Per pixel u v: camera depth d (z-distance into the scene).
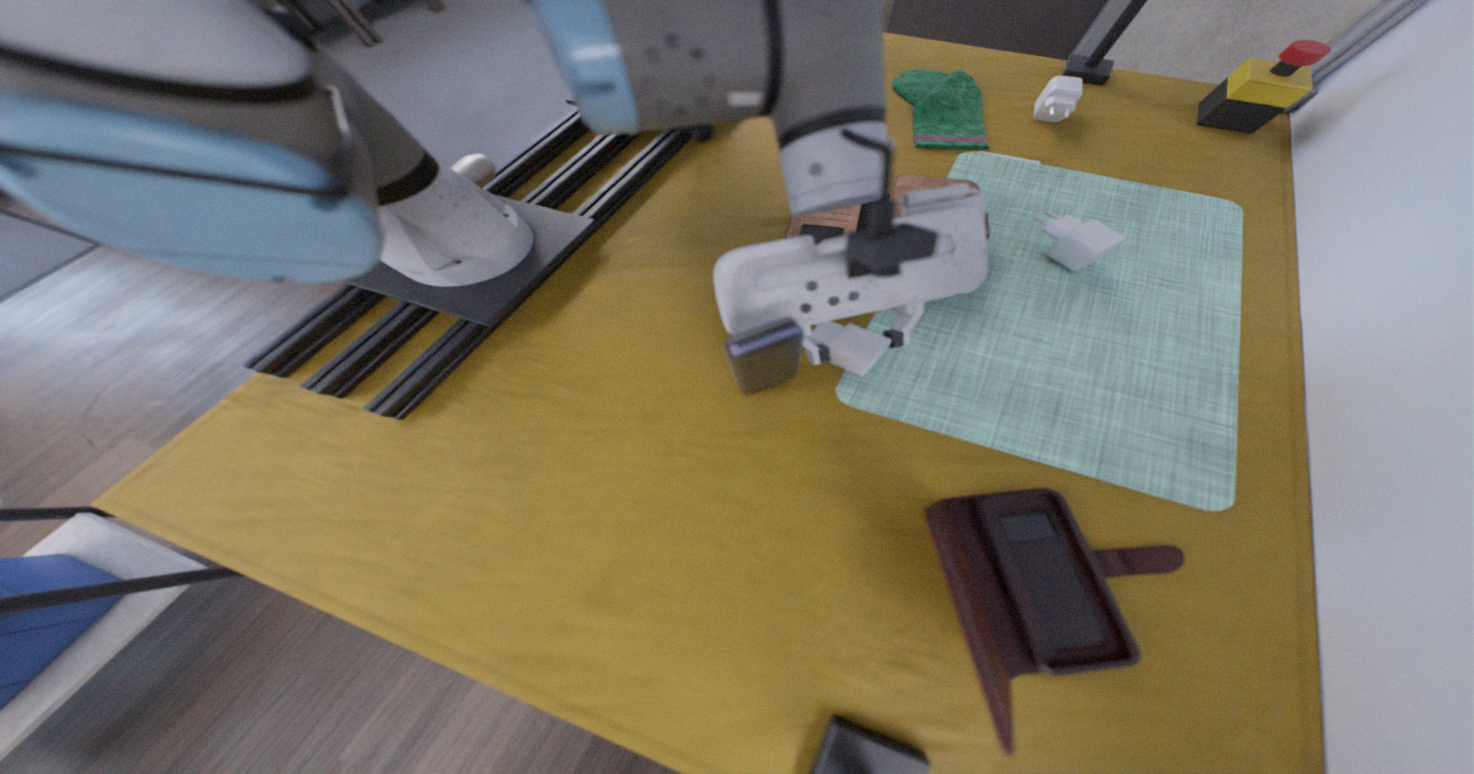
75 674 0.741
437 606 0.243
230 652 0.934
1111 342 0.325
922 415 0.297
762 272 0.231
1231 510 0.267
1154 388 0.306
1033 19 0.905
